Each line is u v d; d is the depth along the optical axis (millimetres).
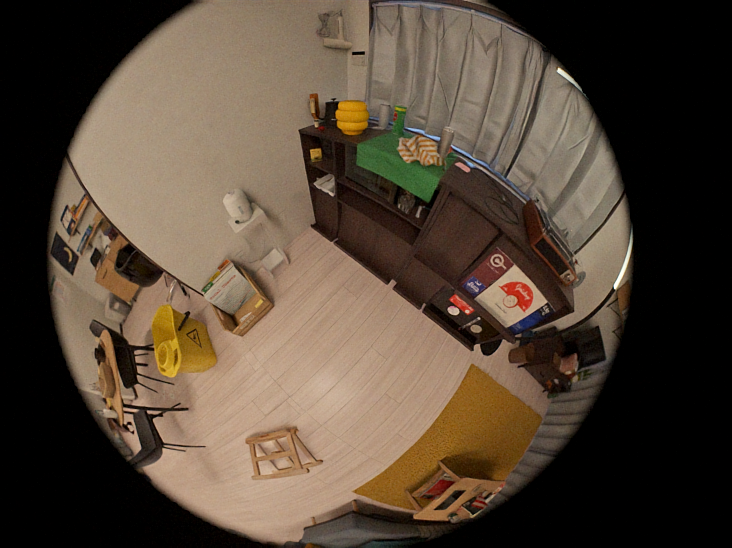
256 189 906
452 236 664
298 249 1444
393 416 757
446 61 319
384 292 1228
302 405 821
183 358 605
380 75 614
